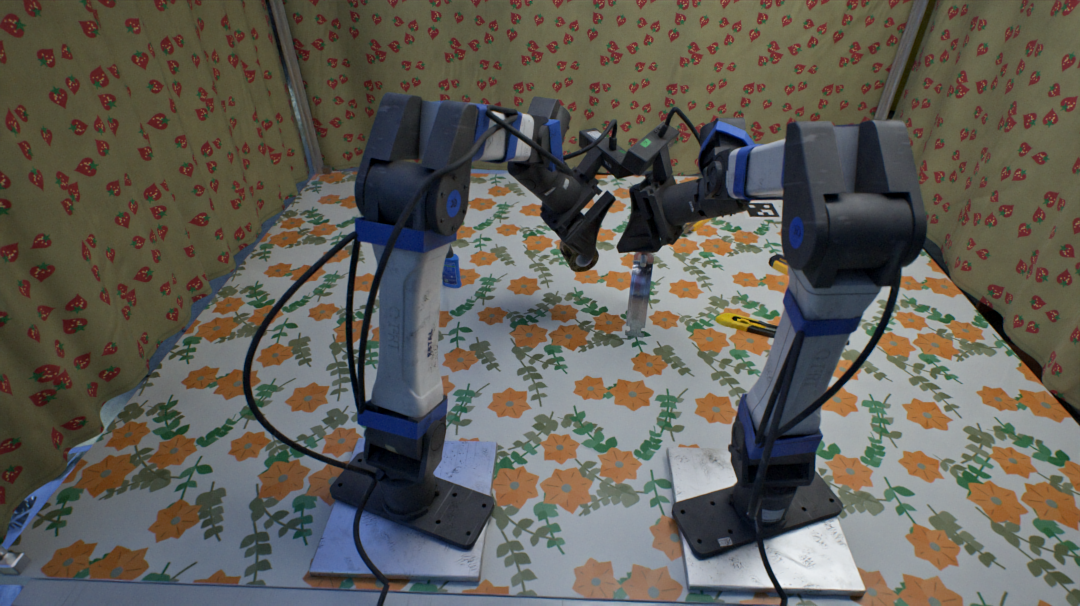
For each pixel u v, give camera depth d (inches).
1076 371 33.35
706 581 25.28
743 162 25.18
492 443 31.26
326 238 49.06
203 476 30.21
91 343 32.52
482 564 26.42
